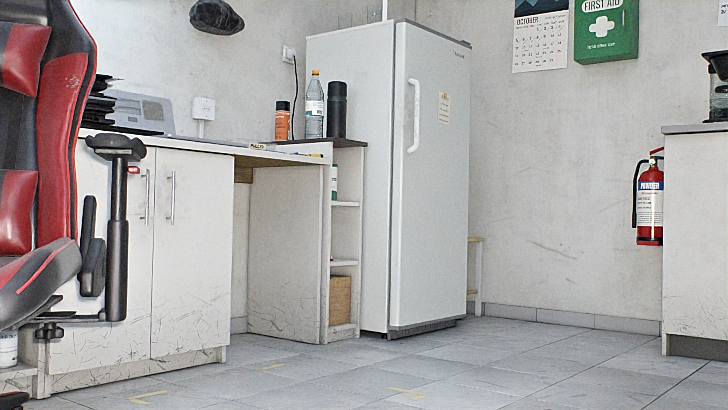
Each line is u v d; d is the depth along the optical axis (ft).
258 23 9.989
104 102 6.438
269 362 7.842
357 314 9.561
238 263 9.713
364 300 9.628
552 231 11.369
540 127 11.554
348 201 9.722
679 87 10.205
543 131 11.519
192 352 7.523
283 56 10.345
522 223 11.706
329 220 9.070
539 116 11.571
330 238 9.911
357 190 9.625
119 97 8.184
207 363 7.714
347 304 9.569
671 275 8.645
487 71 12.208
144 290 6.851
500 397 6.521
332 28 11.291
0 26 4.804
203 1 8.795
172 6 8.808
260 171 9.728
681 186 8.602
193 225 7.323
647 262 10.416
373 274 9.543
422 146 9.700
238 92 9.695
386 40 9.520
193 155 7.317
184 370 7.345
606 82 10.884
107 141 3.762
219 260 7.606
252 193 9.818
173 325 7.128
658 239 9.874
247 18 9.821
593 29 10.629
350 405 6.129
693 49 10.100
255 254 9.743
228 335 7.714
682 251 8.573
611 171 10.794
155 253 6.950
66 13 5.124
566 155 11.258
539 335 10.098
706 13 10.004
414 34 9.524
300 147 9.409
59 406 5.894
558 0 11.402
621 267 10.655
